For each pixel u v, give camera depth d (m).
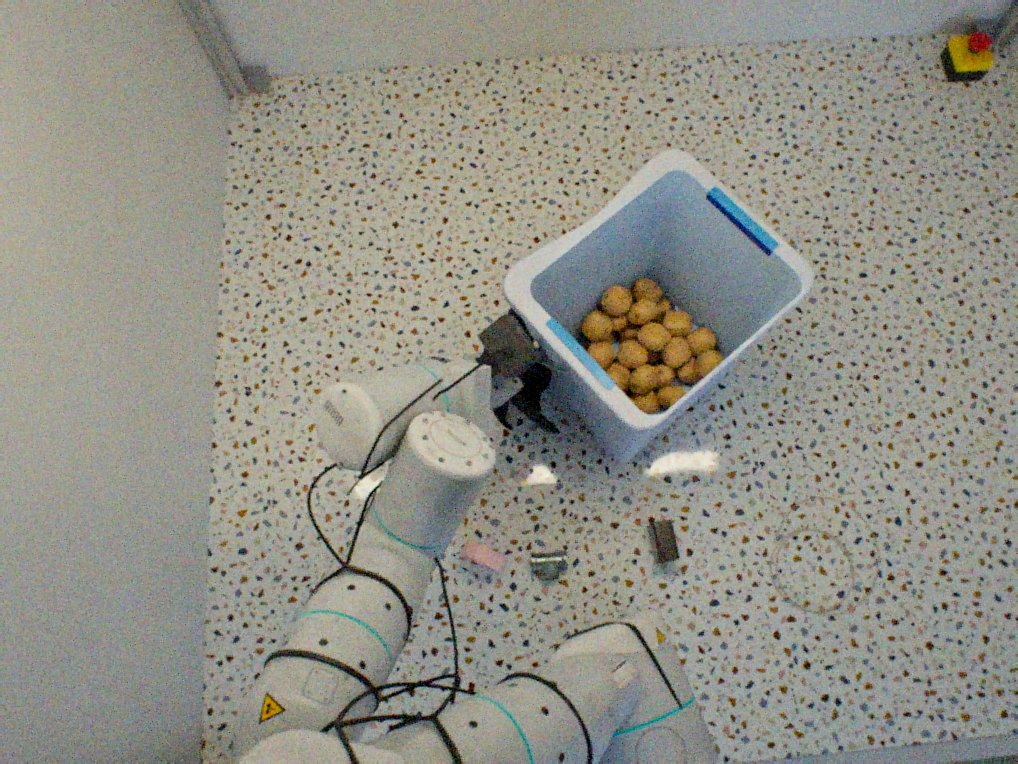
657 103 1.430
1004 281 1.311
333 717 0.593
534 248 1.339
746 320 1.111
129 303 0.992
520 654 1.134
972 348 1.274
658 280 1.245
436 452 0.754
